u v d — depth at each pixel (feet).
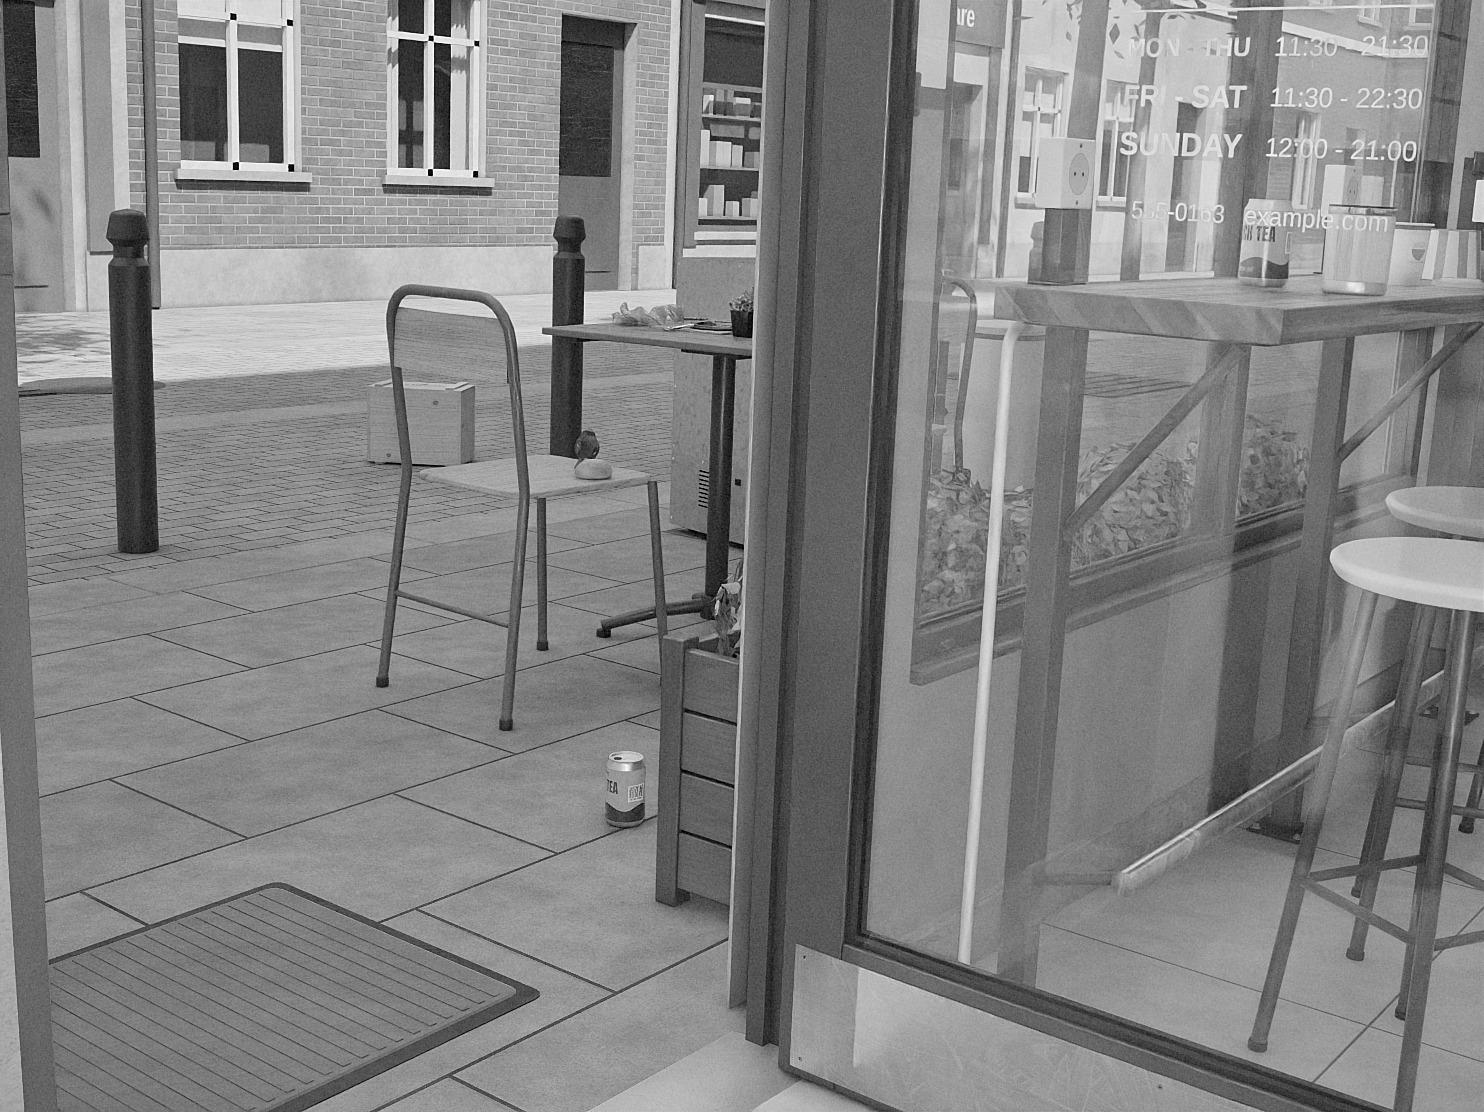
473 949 8.012
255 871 8.786
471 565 15.798
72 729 10.836
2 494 3.976
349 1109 6.597
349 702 11.624
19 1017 4.228
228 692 11.731
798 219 6.468
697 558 16.467
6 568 4.014
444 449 20.886
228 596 14.317
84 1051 6.877
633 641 13.442
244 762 10.376
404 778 10.222
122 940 7.888
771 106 6.752
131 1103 6.512
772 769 6.932
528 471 11.912
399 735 10.992
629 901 8.618
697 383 17.115
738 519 16.838
